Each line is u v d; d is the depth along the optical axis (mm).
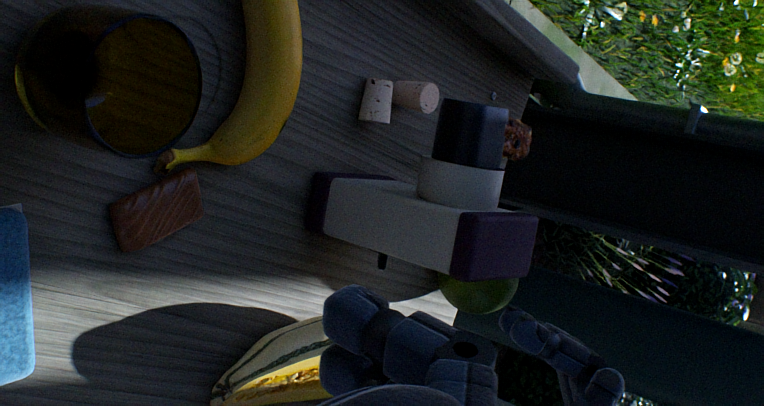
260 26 627
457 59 842
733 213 2018
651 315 1619
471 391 233
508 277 681
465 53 849
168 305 654
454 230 648
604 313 1670
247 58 645
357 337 263
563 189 2271
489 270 658
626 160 2194
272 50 630
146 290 637
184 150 623
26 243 535
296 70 643
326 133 736
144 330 643
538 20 2310
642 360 1609
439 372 239
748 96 3523
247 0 626
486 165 680
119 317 625
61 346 595
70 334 599
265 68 633
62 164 568
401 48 781
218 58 640
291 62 638
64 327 594
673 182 2114
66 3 547
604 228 2162
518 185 2346
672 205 2102
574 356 476
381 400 191
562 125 2316
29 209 558
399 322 258
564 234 2649
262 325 729
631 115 2208
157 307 647
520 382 2678
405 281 855
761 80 3456
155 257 637
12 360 542
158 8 596
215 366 700
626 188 2177
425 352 248
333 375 274
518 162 2362
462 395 232
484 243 646
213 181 661
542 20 2323
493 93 893
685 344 1573
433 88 770
